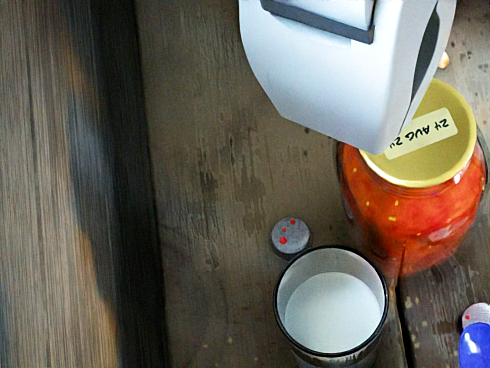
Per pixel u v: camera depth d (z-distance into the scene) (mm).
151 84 770
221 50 776
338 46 459
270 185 746
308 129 757
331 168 749
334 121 501
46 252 551
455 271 725
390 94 462
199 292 725
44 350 519
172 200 744
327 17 450
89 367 611
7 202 492
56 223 581
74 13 718
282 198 743
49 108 604
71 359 571
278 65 486
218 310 721
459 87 764
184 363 711
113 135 803
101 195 720
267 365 710
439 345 711
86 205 667
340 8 438
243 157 752
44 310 533
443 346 711
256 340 715
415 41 460
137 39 782
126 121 874
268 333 716
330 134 518
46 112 595
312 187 745
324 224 737
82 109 698
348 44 460
